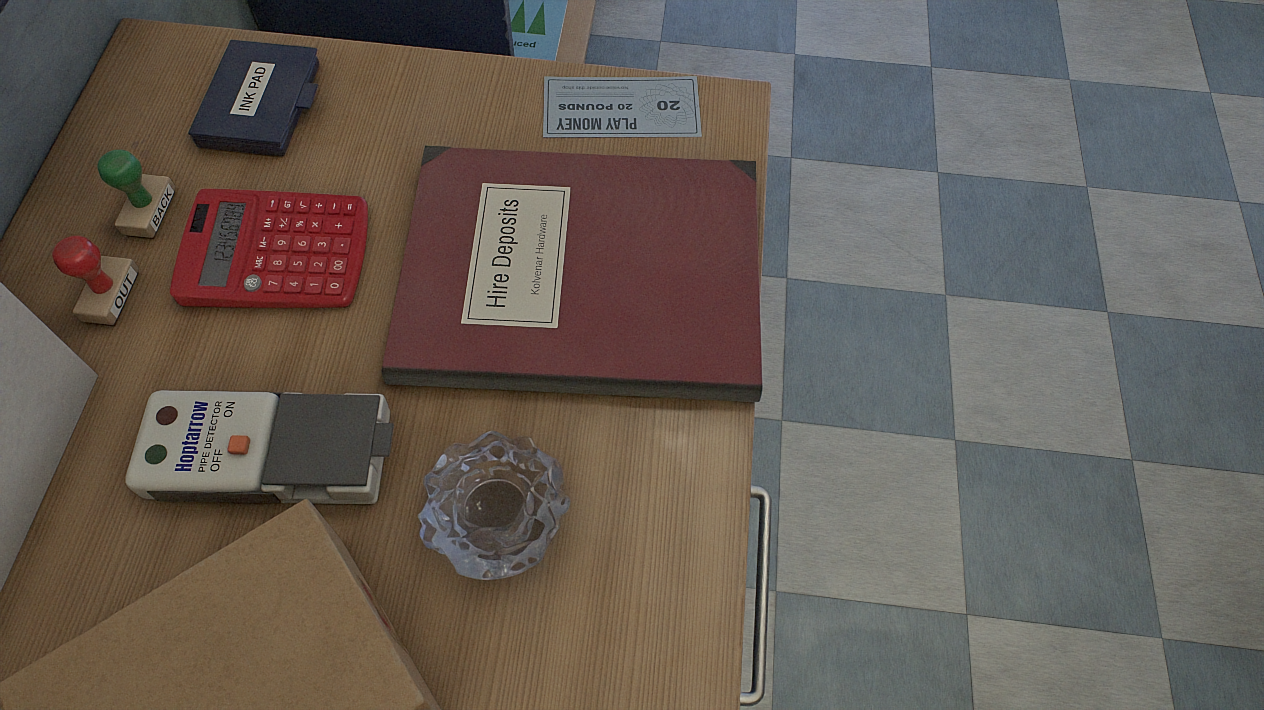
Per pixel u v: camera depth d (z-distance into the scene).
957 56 2.050
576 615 0.591
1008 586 1.474
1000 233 1.814
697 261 0.700
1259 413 1.632
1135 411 1.630
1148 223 1.833
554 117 0.797
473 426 0.654
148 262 0.717
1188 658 1.425
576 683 0.571
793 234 1.804
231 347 0.682
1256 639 1.441
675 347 0.663
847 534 1.510
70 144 0.773
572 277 0.691
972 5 2.131
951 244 1.799
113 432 0.647
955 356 1.677
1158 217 1.840
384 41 1.106
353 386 0.668
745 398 0.657
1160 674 1.412
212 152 0.772
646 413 0.662
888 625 1.440
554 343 0.663
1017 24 2.103
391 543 0.612
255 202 0.731
